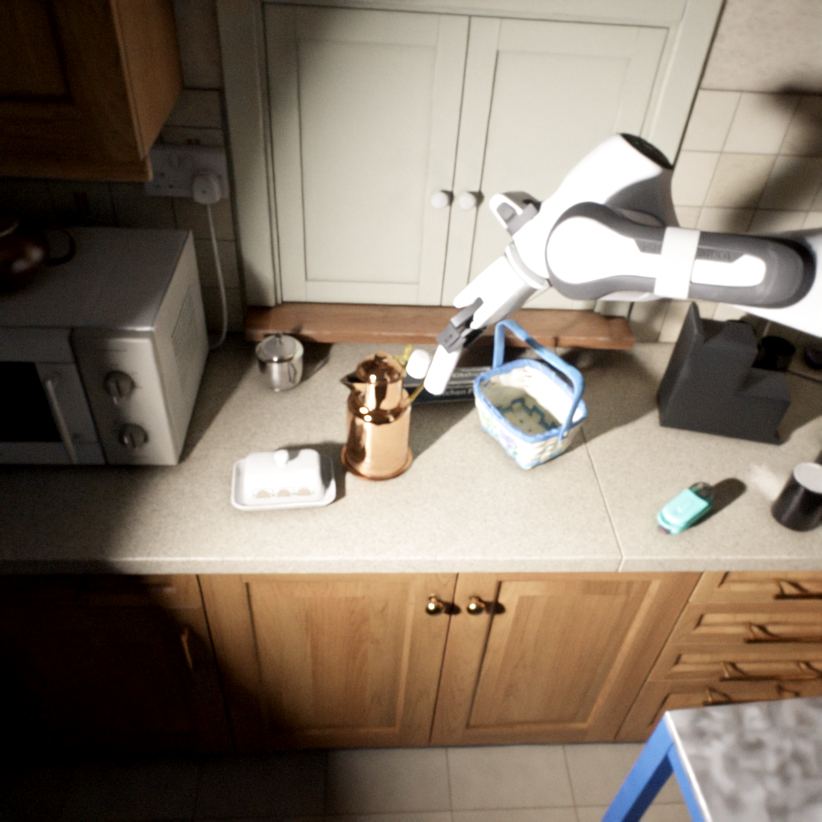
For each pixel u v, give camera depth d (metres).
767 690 1.619
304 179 1.399
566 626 1.403
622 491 1.317
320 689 1.509
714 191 1.442
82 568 1.143
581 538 1.228
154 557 1.140
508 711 1.619
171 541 1.165
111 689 1.463
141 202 1.391
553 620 1.386
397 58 1.265
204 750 1.659
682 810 1.783
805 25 1.256
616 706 1.629
